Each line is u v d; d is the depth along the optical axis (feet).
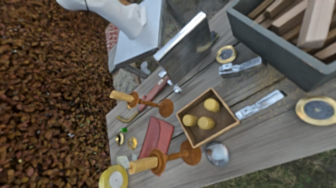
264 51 0.770
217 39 1.119
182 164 1.048
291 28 0.684
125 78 4.341
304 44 0.541
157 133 1.246
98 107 4.495
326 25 0.494
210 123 0.844
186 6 5.504
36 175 2.348
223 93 0.979
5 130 2.380
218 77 1.033
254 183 2.823
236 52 0.959
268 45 0.682
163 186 1.107
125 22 2.214
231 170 0.833
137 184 1.290
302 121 0.689
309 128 0.668
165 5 2.354
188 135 0.955
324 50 0.593
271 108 0.782
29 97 2.994
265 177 2.738
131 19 2.224
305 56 0.533
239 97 0.905
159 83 1.321
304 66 0.556
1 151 2.194
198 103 1.054
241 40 0.953
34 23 4.283
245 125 0.844
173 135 1.165
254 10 0.835
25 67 3.248
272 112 0.775
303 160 2.467
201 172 0.943
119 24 2.220
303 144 0.668
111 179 1.266
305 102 0.670
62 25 5.417
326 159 2.303
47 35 4.390
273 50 0.676
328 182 2.233
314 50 0.633
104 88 5.367
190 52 0.944
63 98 4.726
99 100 4.876
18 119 3.027
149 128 1.326
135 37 2.457
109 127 1.863
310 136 0.659
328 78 0.569
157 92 1.351
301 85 0.690
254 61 0.794
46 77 3.538
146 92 1.538
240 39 0.956
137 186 1.284
